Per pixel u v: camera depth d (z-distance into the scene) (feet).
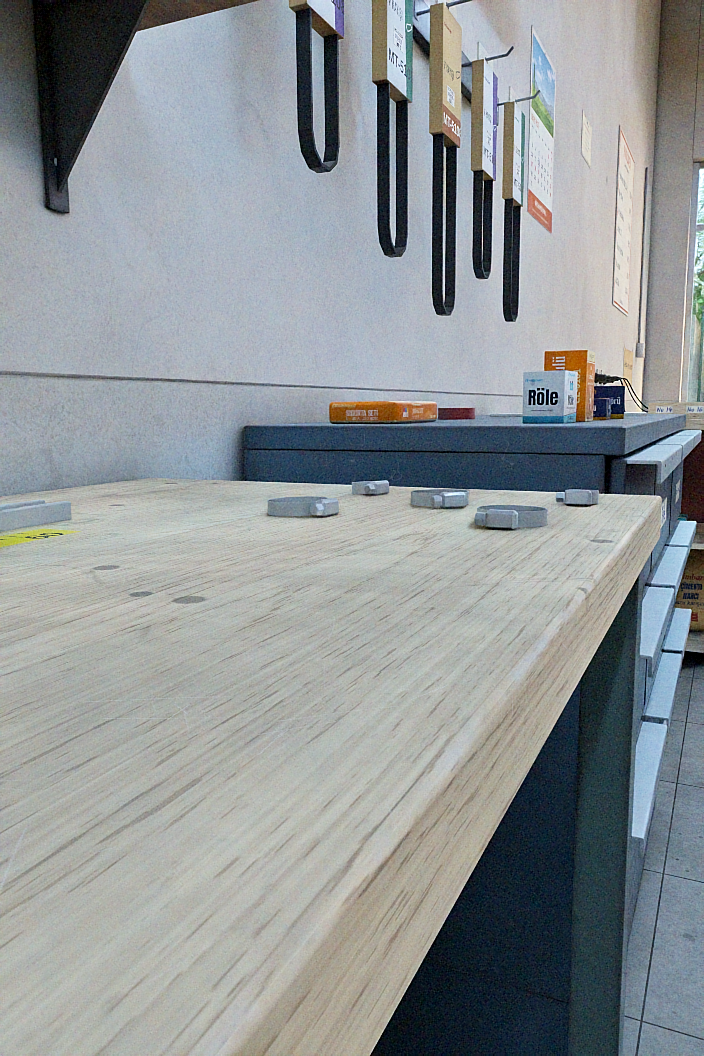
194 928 0.359
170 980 0.327
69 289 2.423
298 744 0.554
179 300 2.900
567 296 9.386
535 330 8.007
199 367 3.030
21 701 0.641
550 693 0.827
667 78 16.649
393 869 0.440
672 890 5.355
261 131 3.325
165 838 0.434
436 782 0.506
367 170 4.270
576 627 0.954
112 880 0.396
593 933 2.139
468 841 0.575
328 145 3.369
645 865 5.646
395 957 0.450
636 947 4.796
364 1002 0.412
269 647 0.780
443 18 4.367
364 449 3.050
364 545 1.355
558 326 9.015
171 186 2.825
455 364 5.788
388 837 0.439
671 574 4.119
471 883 3.112
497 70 6.322
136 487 2.405
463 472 2.897
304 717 0.602
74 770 0.517
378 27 3.728
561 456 2.743
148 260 2.737
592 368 3.438
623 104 12.553
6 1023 0.305
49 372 2.370
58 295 2.385
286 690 0.660
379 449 3.024
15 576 1.126
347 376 4.189
